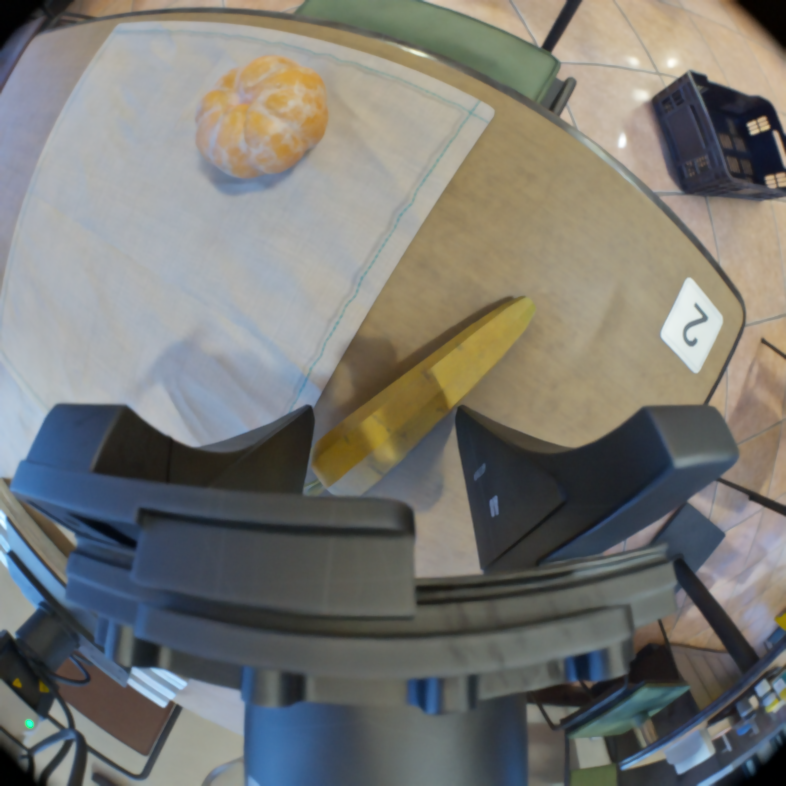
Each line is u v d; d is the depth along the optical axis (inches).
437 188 5.32
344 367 6.31
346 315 6.03
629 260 5.35
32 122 4.70
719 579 41.23
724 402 32.87
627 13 19.05
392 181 5.34
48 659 6.29
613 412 6.17
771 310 28.54
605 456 1.98
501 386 6.20
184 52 4.47
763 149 19.36
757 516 37.18
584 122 26.18
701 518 36.62
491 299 5.81
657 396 6.00
